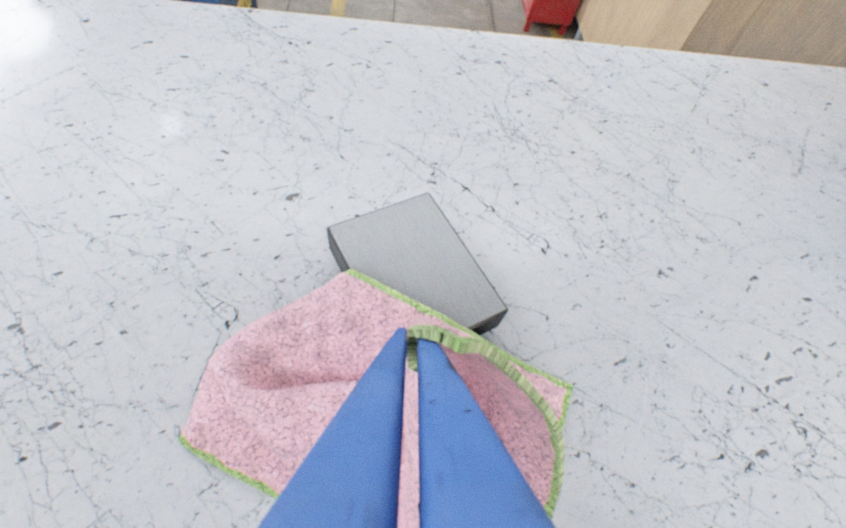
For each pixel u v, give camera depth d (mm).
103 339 289
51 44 436
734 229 403
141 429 263
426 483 76
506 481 74
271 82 441
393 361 132
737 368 328
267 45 472
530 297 341
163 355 287
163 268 320
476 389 263
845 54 814
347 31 502
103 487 246
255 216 353
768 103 517
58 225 330
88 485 245
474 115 448
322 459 79
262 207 359
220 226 345
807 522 276
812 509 280
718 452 293
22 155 360
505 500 69
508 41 527
